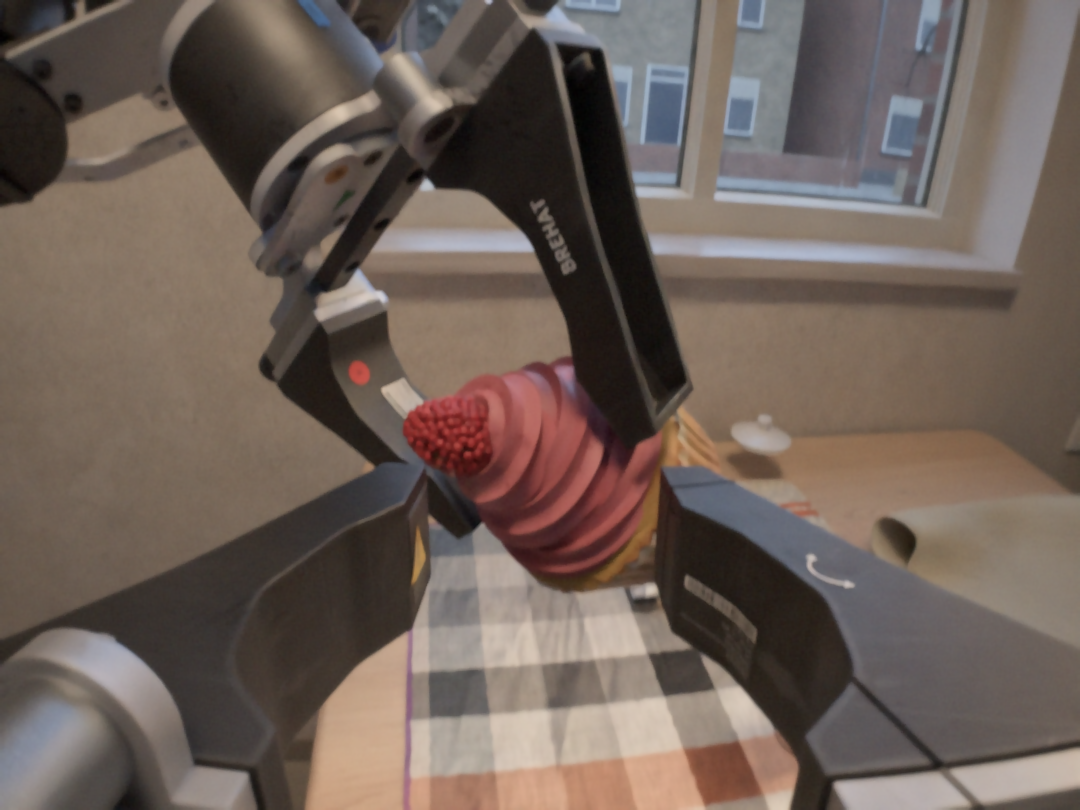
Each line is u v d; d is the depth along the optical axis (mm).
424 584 119
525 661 518
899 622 64
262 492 847
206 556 81
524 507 142
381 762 425
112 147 619
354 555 94
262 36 137
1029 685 51
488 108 118
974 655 57
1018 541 654
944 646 59
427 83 116
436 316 764
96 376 736
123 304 700
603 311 123
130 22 144
